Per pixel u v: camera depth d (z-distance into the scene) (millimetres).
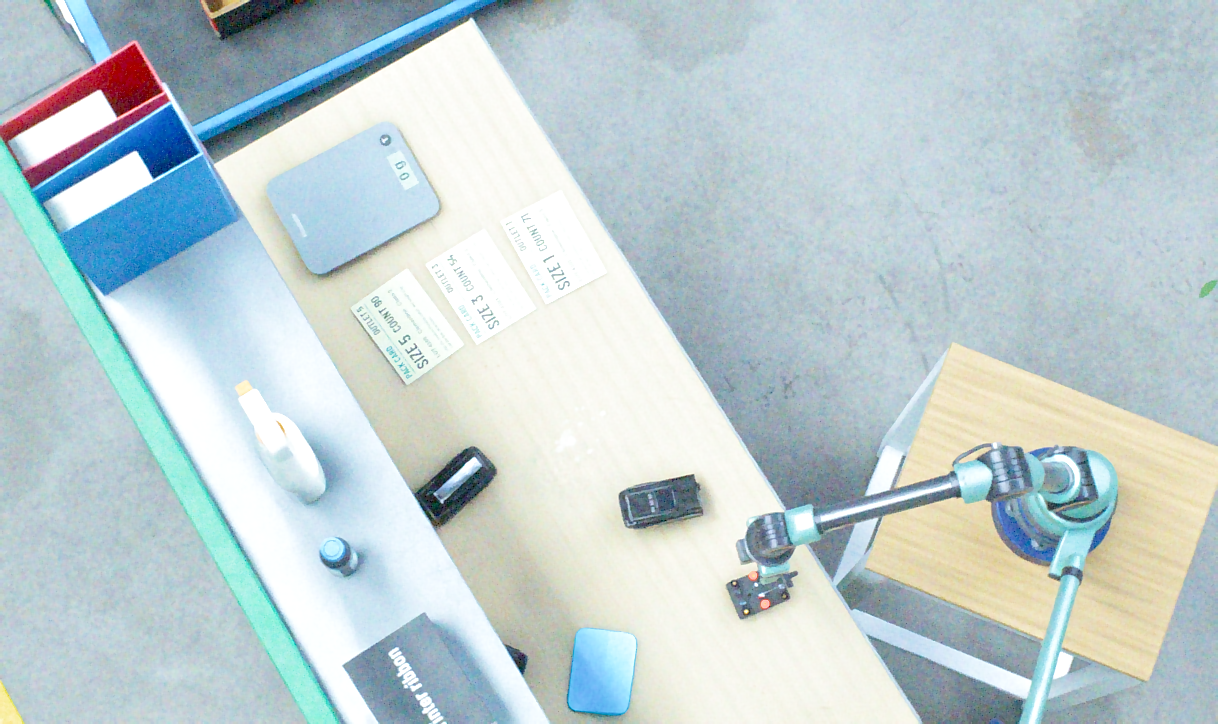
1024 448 3271
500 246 3221
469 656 2679
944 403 3286
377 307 3196
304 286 3205
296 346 2765
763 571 2863
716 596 3107
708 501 3138
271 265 2789
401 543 2709
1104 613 3216
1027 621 3213
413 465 3146
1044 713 3888
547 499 3136
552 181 3244
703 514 3133
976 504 3251
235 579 2390
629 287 3208
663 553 3120
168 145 2654
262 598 2385
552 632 3093
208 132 4041
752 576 3095
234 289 2781
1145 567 3232
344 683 2670
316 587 2696
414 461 3147
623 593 3107
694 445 3156
